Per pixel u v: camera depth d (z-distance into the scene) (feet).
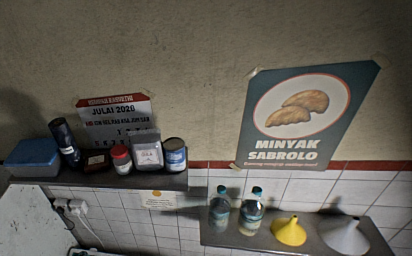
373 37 1.795
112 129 3.075
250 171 3.006
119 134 3.107
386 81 1.972
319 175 2.791
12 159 3.162
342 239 2.780
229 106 2.466
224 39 2.048
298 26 1.860
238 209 3.525
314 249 2.890
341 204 3.017
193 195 3.610
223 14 1.925
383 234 3.202
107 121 3.002
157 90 2.539
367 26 1.760
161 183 2.617
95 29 2.254
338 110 2.223
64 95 2.889
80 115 3.045
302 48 1.955
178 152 2.475
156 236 4.791
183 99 2.538
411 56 1.819
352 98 2.122
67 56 2.519
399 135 2.250
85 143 3.393
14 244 3.707
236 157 2.899
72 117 3.107
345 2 1.698
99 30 2.252
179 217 4.116
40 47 2.523
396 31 1.740
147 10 2.037
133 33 2.196
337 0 1.701
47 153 3.070
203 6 1.920
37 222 4.269
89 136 3.270
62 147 2.861
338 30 1.817
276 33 1.927
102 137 3.221
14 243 3.707
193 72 2.312
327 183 2.843
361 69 1.953
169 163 2.619
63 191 4.459
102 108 2.879
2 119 3.469
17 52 2.633
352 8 1.711
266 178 3.022
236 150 2.833
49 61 2.614
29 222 4.059
